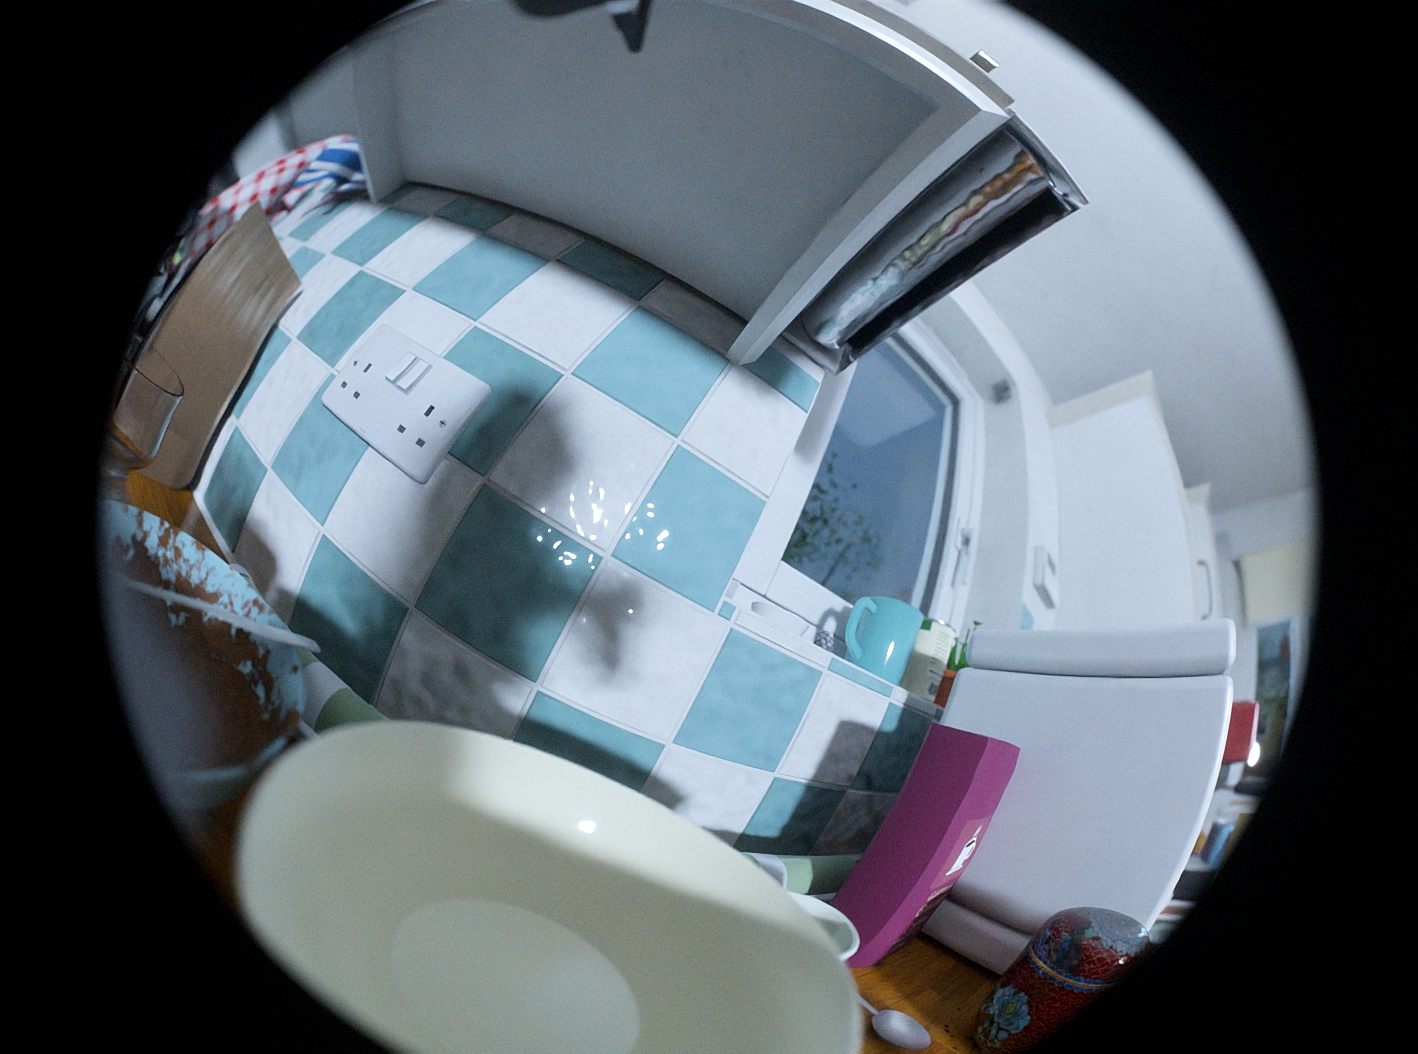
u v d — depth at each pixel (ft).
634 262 0.887
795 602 1.416
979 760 0.431
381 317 0.577
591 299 0.818
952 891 0.392
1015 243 0.384
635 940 0.241
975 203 0.386
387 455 0.559
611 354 0.818
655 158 0.528
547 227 0.795
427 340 0.636
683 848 0.362
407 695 0.529
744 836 0.743
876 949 0.281
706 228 0.708
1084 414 1.998
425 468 0.594
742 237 0.701
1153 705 0.249
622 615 0.741
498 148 0.493
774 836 0.773
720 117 0.385
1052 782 0.391
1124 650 0.386
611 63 0.245
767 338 0.843
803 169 0.462
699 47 0.201
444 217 0.655
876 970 0.250
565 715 0.658
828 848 0.828
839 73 0.203
